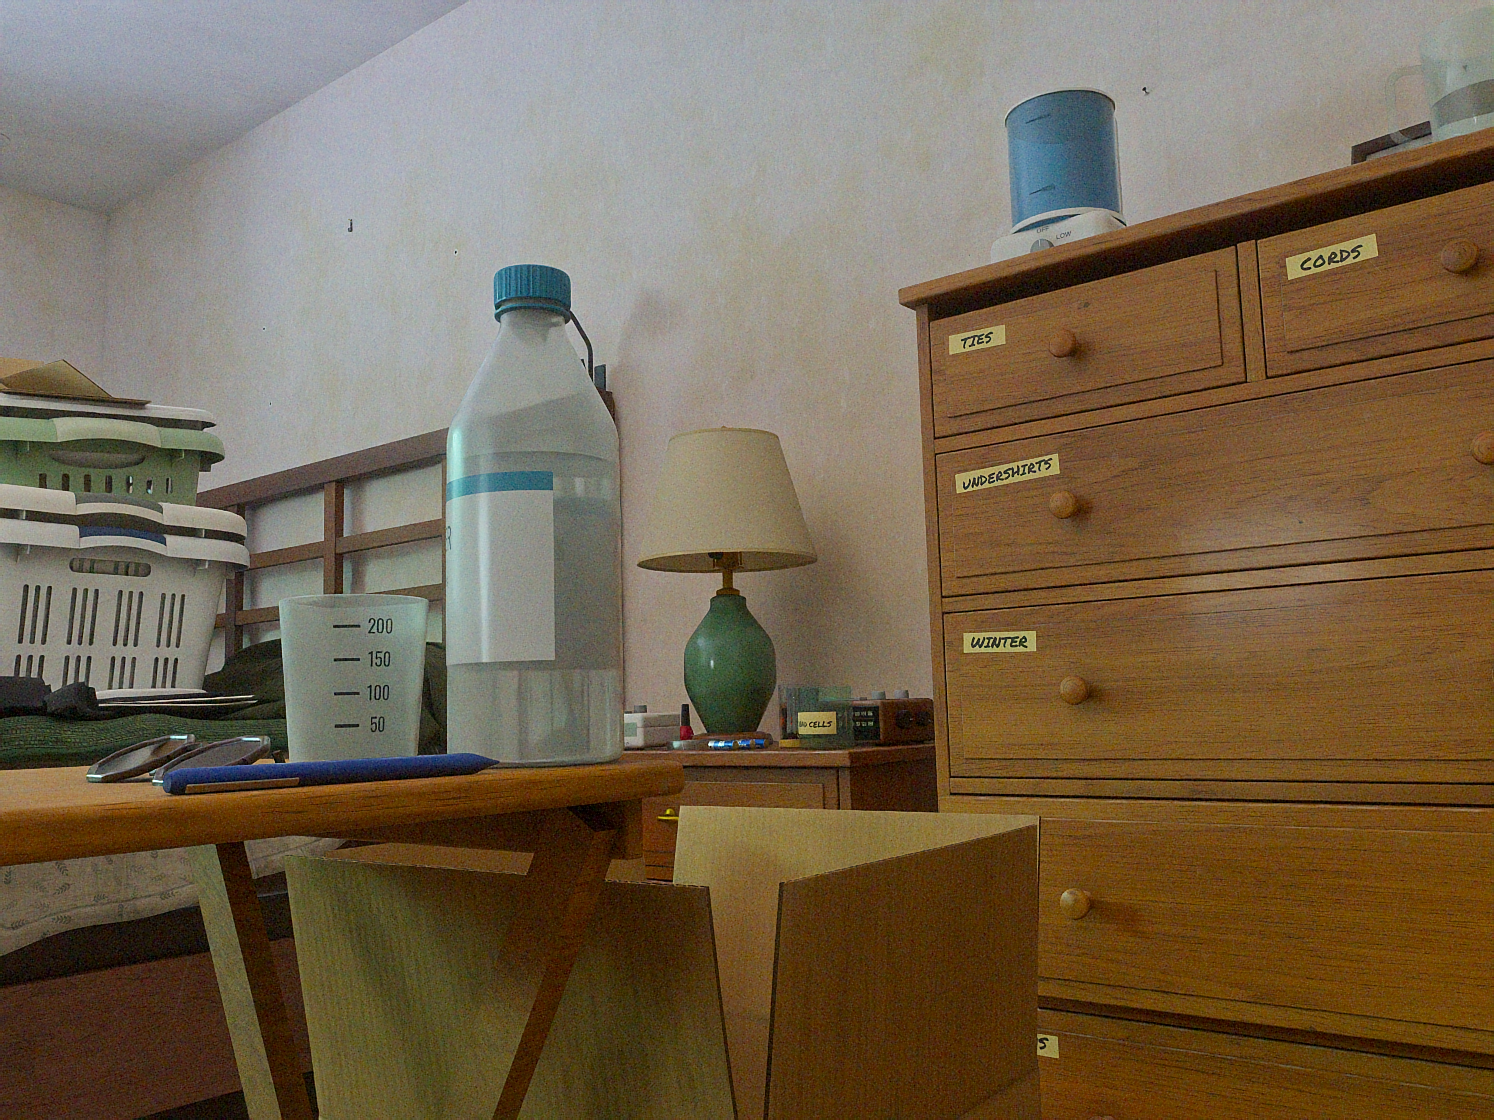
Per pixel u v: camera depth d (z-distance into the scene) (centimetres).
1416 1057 120.1
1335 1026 121.9
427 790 46.7
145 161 388.3
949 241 214.7
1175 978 131.7
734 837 111.0
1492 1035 113.6
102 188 406.8
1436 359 123.3
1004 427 152.8
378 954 77.2
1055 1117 142.1
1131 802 136.3
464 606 55.7
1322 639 127.6
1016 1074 87.3
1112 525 142.7
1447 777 120.0
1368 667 124.7
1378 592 124.9
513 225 289.5
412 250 314.0
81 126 364.5
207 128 368.0
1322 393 129.6
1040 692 146.8
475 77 302.5
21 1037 163.1
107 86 342.2
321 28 316.7
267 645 249.0
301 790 42.9
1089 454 145.0
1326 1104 124.4
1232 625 133.4
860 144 228.1
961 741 153.3
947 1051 78.6
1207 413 137.0
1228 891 128.9
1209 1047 132.2
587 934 66.4
